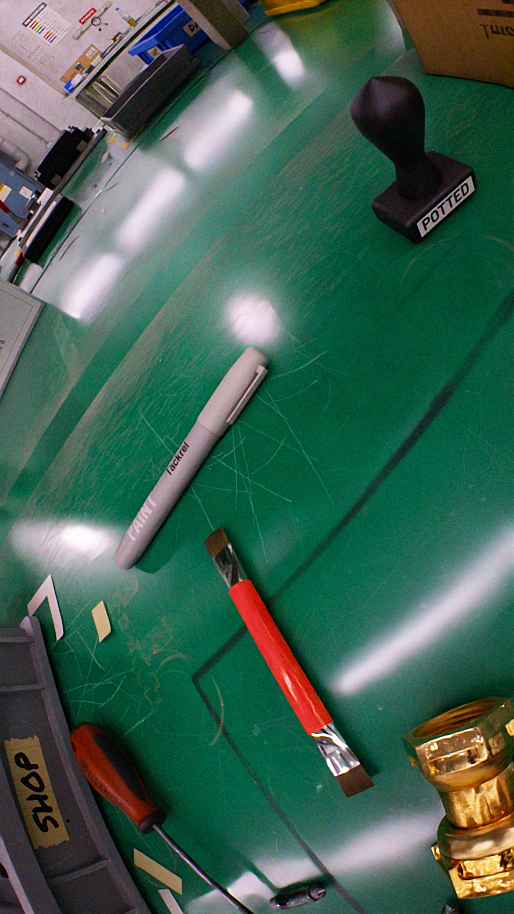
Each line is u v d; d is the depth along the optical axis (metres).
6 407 0.442
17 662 0.224
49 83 2.386
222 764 0.147
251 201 0.251
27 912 0.093
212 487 0.197
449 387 0.140
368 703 0.123
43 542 0.290
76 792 0.176
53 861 0.131
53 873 0.124
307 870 0.108
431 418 0.141
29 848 0.123
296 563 0.158
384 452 0.149
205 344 0.232
